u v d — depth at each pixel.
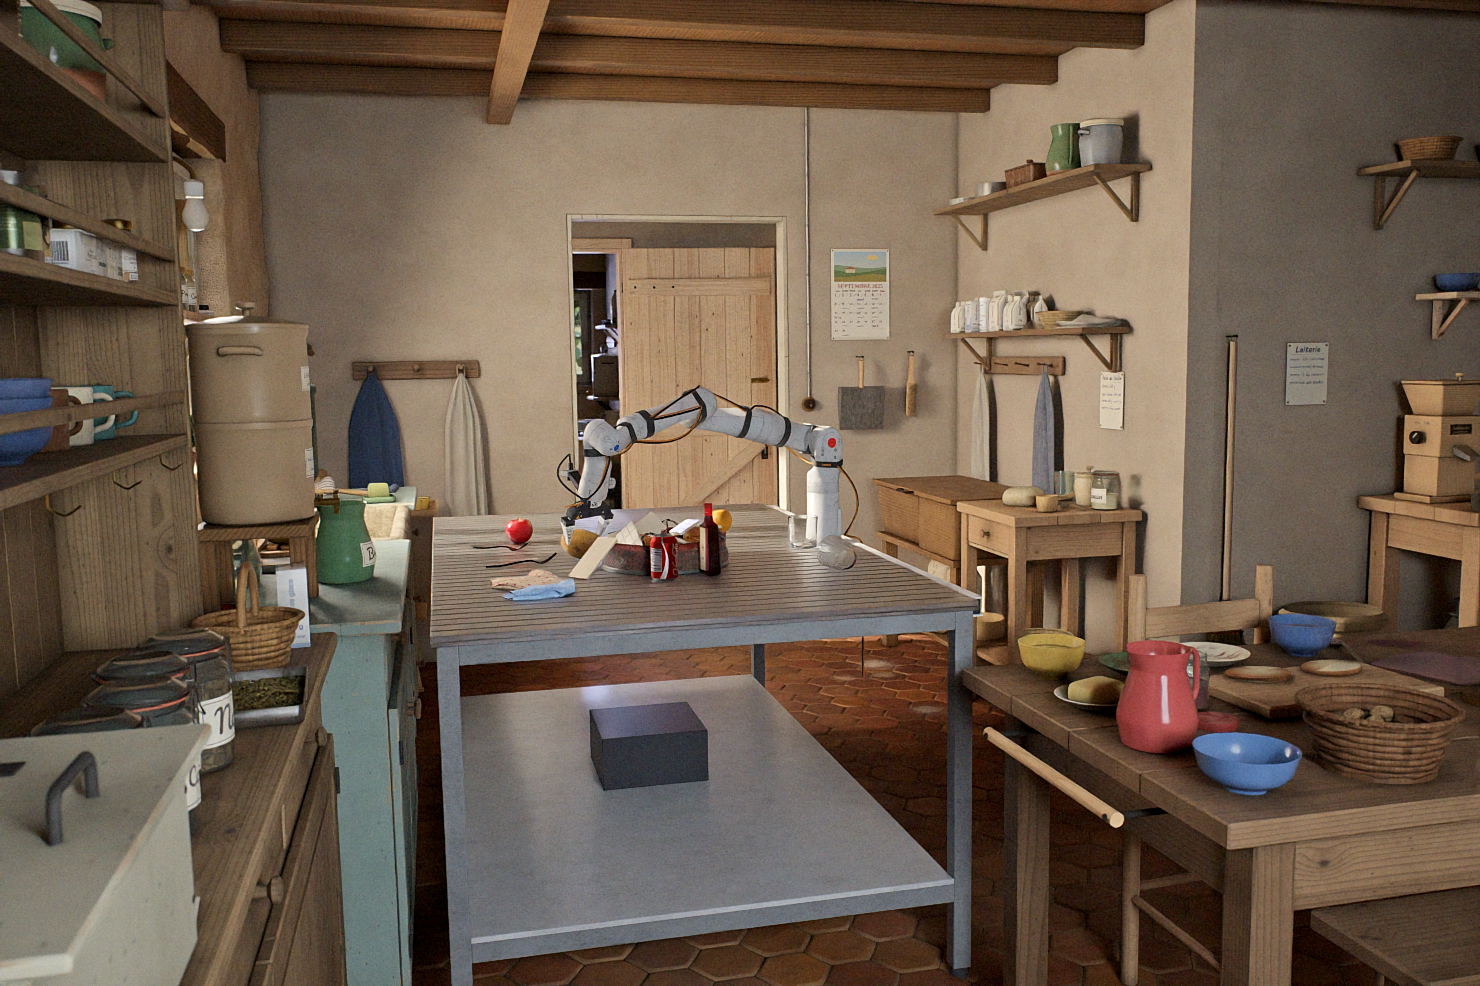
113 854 0.790
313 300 5.549
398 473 5.657
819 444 3.550
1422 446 4.407
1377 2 4.082
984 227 5.903
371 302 5.609
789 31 4.289
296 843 1.819
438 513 5.307
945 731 4.663
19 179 1.442
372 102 5.517
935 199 6.201
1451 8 4.170
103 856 0.787
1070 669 2.441
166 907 0.975
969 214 5.937
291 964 1.654
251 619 2.179
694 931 2.667
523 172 5.707
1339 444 4.587
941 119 6.161
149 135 2.151
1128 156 4.698
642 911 2.664
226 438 2.533
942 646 5.992
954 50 5.052
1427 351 4.633
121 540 2.212
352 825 2.580
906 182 6.154
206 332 2.509
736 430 3.453
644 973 2.876
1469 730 2.105
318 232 5.524
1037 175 5.106
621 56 4.754
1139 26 4.547
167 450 2.052
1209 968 2.856
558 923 2.613
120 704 1.286
